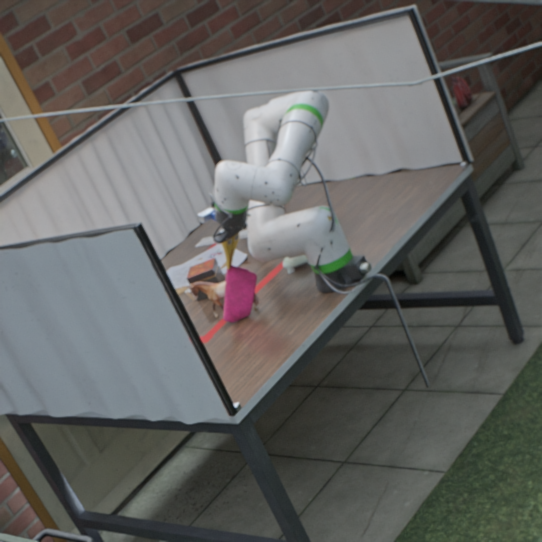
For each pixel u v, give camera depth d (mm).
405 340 4433
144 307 2797
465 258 4793
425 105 3629
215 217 3155
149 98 4132
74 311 3019
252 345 3234
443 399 3953
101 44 4042
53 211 3873
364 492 3715
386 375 4275
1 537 1647
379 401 4143
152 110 4154
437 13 5521
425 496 3542
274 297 3448
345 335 4705
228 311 3393
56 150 3962
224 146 4334
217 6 4430
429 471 3641
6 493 4001
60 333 3134
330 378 4457
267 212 3286
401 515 3521
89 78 4026
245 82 4034
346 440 4028
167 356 2881
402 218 3514
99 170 3984
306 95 3207
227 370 3174
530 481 3355
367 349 4515
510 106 6102
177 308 2762
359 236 3547
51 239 2879
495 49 5943
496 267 3838
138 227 2627
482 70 5046
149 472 4433
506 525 3245
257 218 3293
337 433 4095
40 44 3852
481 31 5828
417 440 3819
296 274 3520
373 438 3957
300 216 3207
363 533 3536
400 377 4215
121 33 4101
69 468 4197
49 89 3907
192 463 4406
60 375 3319
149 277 2710
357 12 5064
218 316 3524
